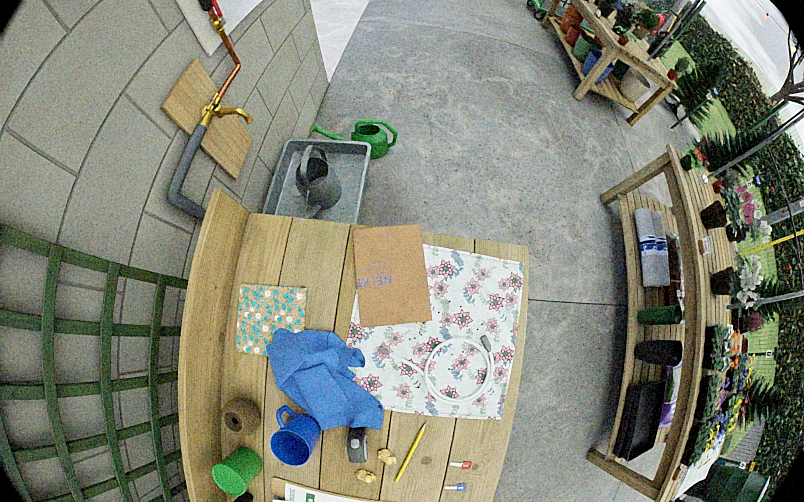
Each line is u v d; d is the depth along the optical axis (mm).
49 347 152
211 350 427
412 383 474
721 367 486
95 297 317
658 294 1171
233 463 342
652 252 1109
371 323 498
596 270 1389
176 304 619
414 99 1652
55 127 151
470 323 506
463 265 535
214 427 401
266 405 450
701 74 1267
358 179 1191
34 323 129
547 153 1586
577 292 1351
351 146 1163
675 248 1130
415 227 550
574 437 1121
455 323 506
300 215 1141
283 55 964
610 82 1666
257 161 1016
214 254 434
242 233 530
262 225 545
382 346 491
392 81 1696
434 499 404
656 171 985
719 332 519
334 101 1633
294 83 1165
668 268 1079
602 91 1601
